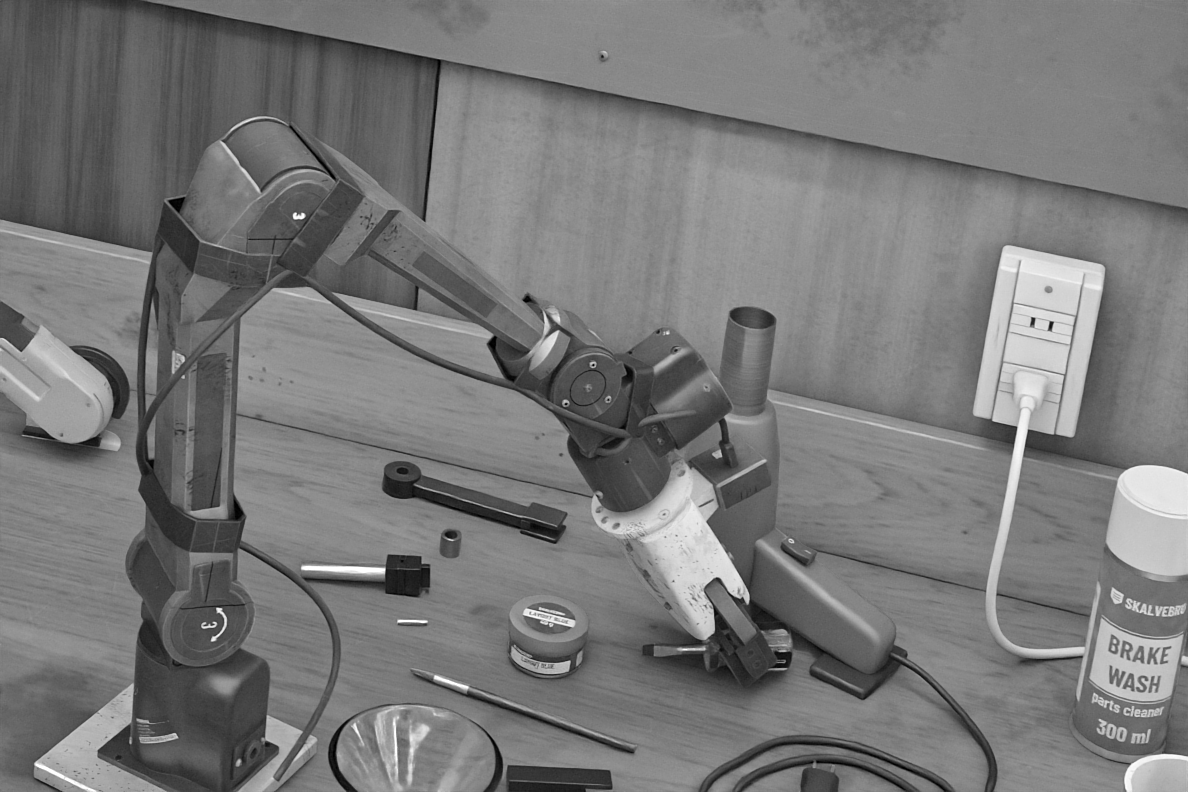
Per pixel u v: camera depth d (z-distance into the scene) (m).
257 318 2.255
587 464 1.898
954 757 1.964
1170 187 2.014
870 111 2.057
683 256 2.155
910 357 2.131
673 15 2.074
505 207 2.183
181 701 1.816
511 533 2.168
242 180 1.704
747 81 2.076
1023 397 2.029
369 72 2.177
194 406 1.740
